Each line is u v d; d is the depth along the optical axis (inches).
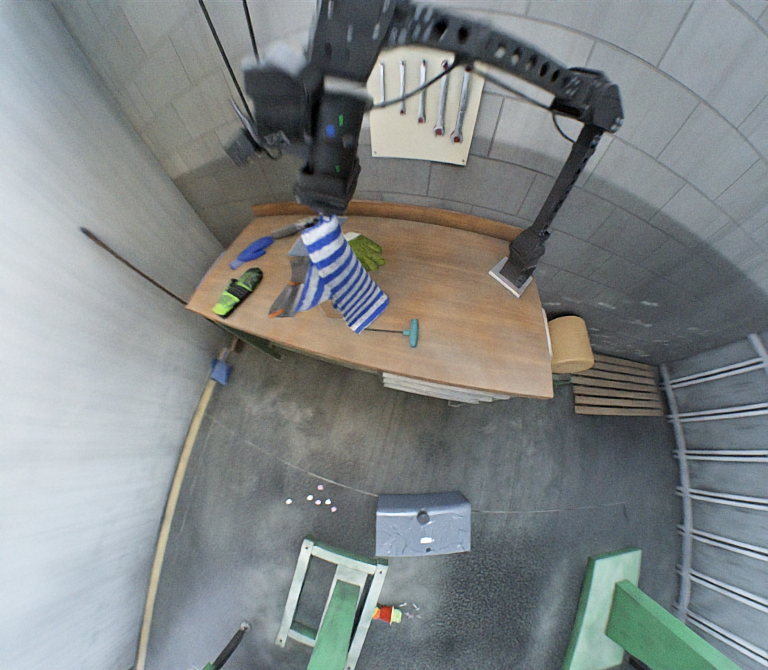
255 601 19.32
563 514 27.02
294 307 22.96
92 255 16.81
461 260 25.74
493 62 3.69
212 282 27.22
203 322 49.99
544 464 35.35
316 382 52.09
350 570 25.11
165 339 37.13
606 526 21.23
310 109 4.90
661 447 26.31
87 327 17.61
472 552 26.86
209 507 32.21
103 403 20.20
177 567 19.96
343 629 12.81
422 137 18.45
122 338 25.36
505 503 32.22
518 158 16.97
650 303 23.23
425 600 21.18
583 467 32.12
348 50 2.82
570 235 22.47
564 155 13.93
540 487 32.45
